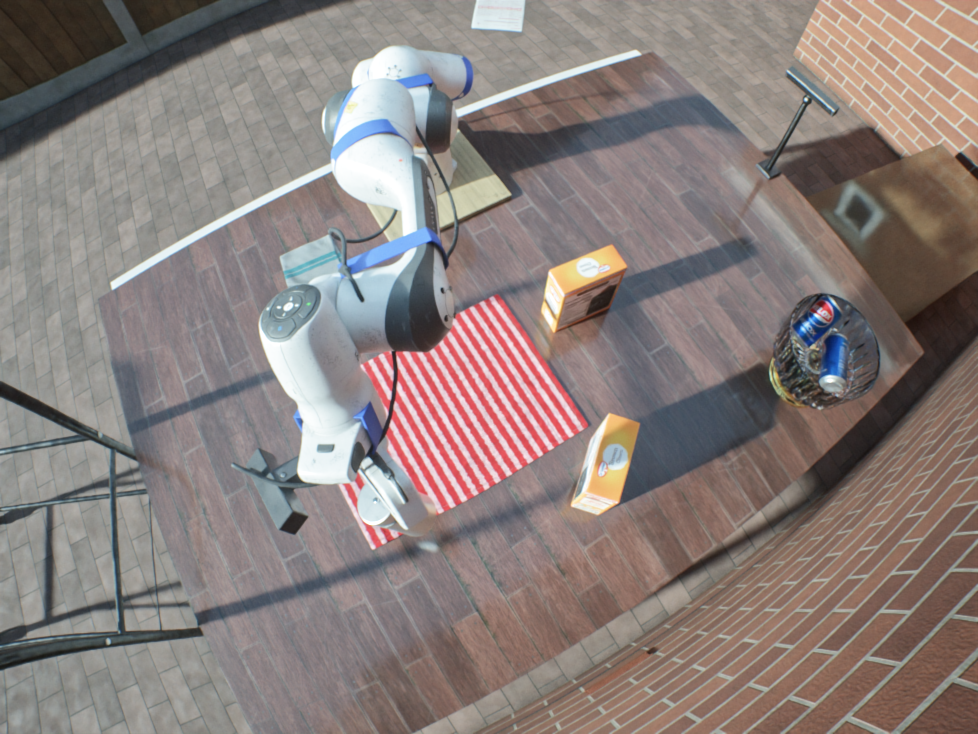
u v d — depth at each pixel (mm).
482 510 1093
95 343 2062
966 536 728
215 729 1490
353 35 2831
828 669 675
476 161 1428
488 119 1514
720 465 1126
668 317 1265
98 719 1475
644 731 890
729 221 1381
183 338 1240
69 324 2099
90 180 2445
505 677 961
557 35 2822
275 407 1175
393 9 2938
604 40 2815
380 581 1034
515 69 2686
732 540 1771
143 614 1637
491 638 992
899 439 1634
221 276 1308
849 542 1139
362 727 913
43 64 2525
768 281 1309
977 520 746
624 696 1162
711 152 1481
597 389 1195
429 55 995
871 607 758
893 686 537
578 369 1213
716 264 1326
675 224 1372
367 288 582
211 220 2303
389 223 742
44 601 1626
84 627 1598
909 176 1912
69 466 1844
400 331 575
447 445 1142
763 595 1247
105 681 1527
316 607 1010
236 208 2326
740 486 1107
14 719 1470
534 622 1004
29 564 1677
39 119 2685
